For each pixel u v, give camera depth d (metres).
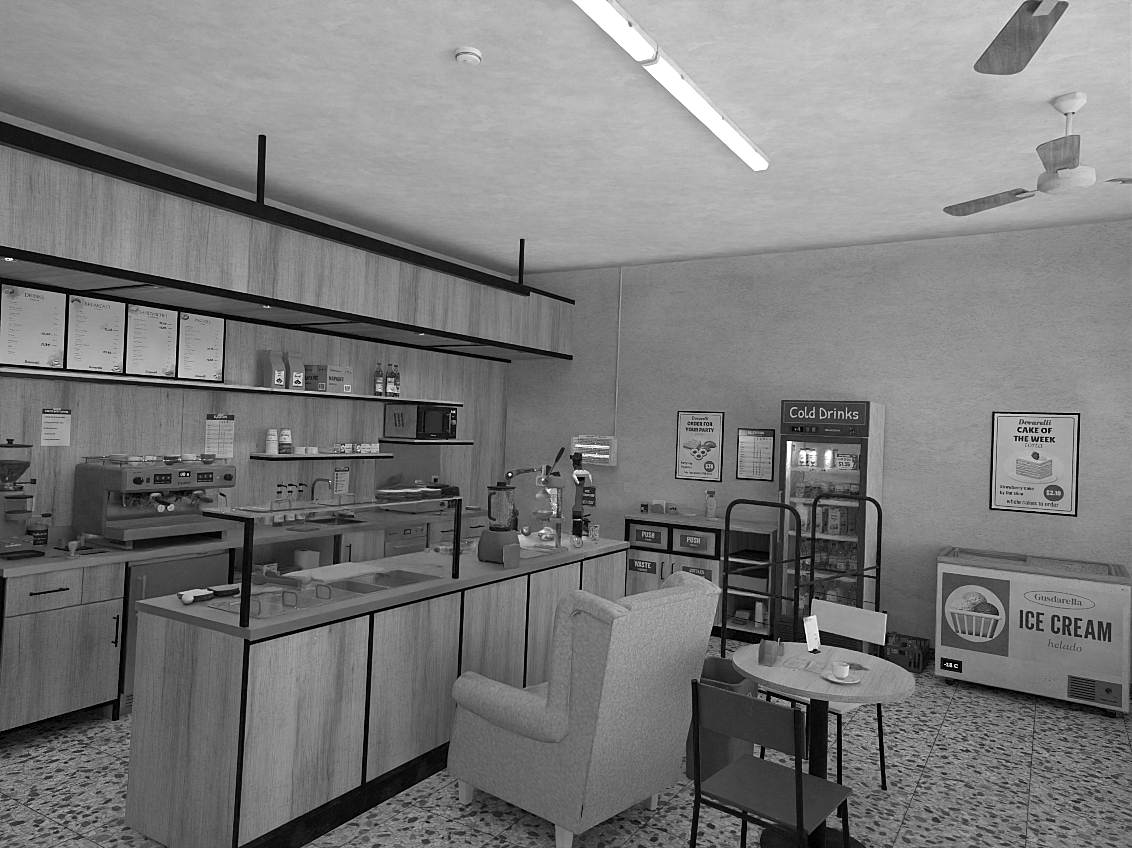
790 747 2.460
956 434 6.022
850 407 5.801
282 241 4.886
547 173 4.888
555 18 3.050
